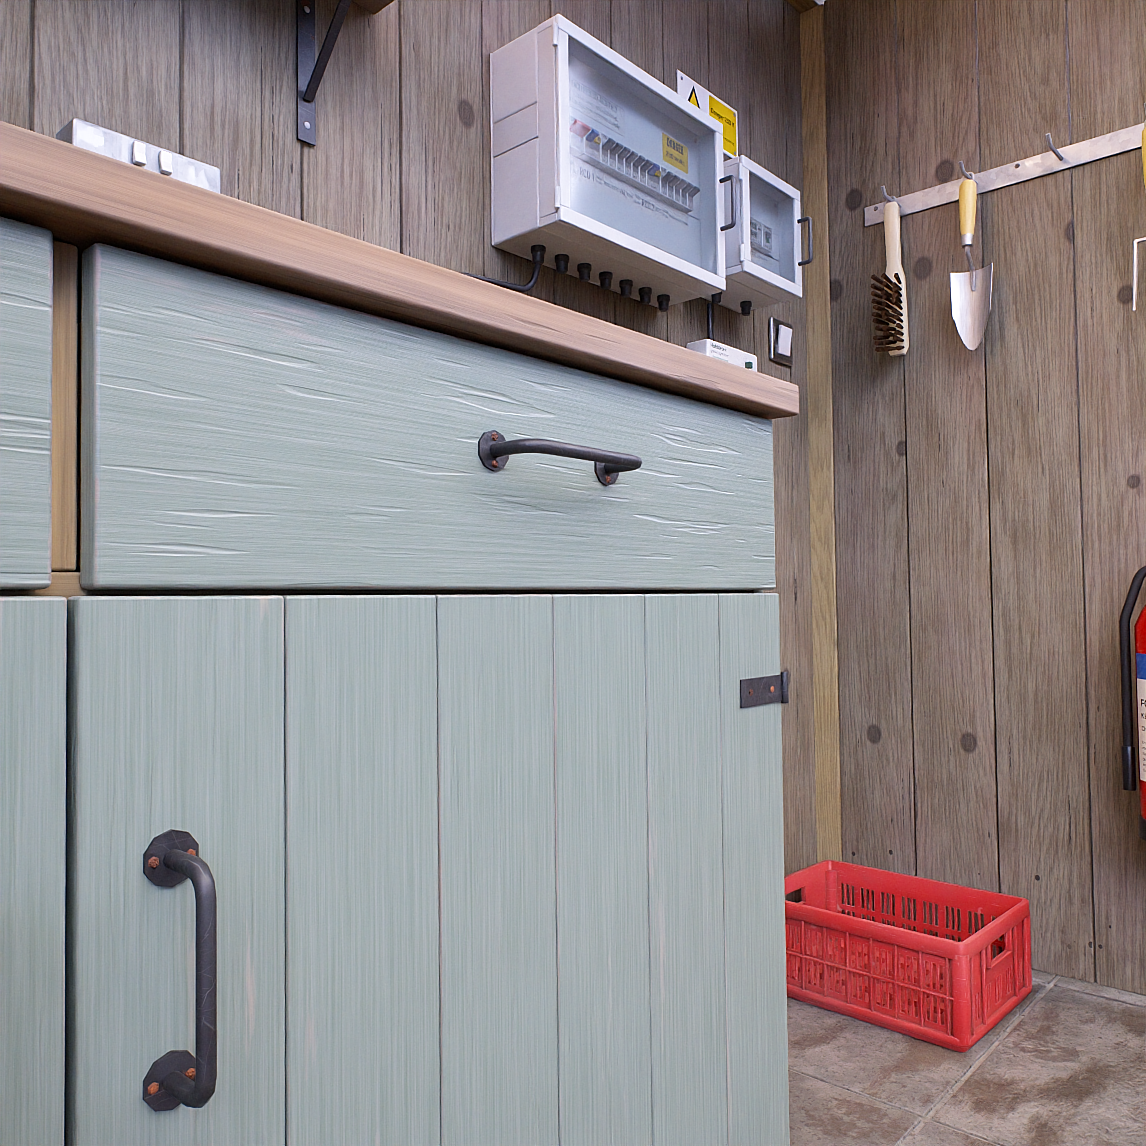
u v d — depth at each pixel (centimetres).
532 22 141.7
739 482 80.2
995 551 176.3
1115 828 162.3
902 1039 149.8
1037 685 171.0
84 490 41.6
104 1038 40.6
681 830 72.5
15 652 38.4
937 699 183.1
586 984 63.8
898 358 189.4
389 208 120.5
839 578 197.2
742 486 80.5
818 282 201.5
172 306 43.7
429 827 54.1
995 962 153.3
